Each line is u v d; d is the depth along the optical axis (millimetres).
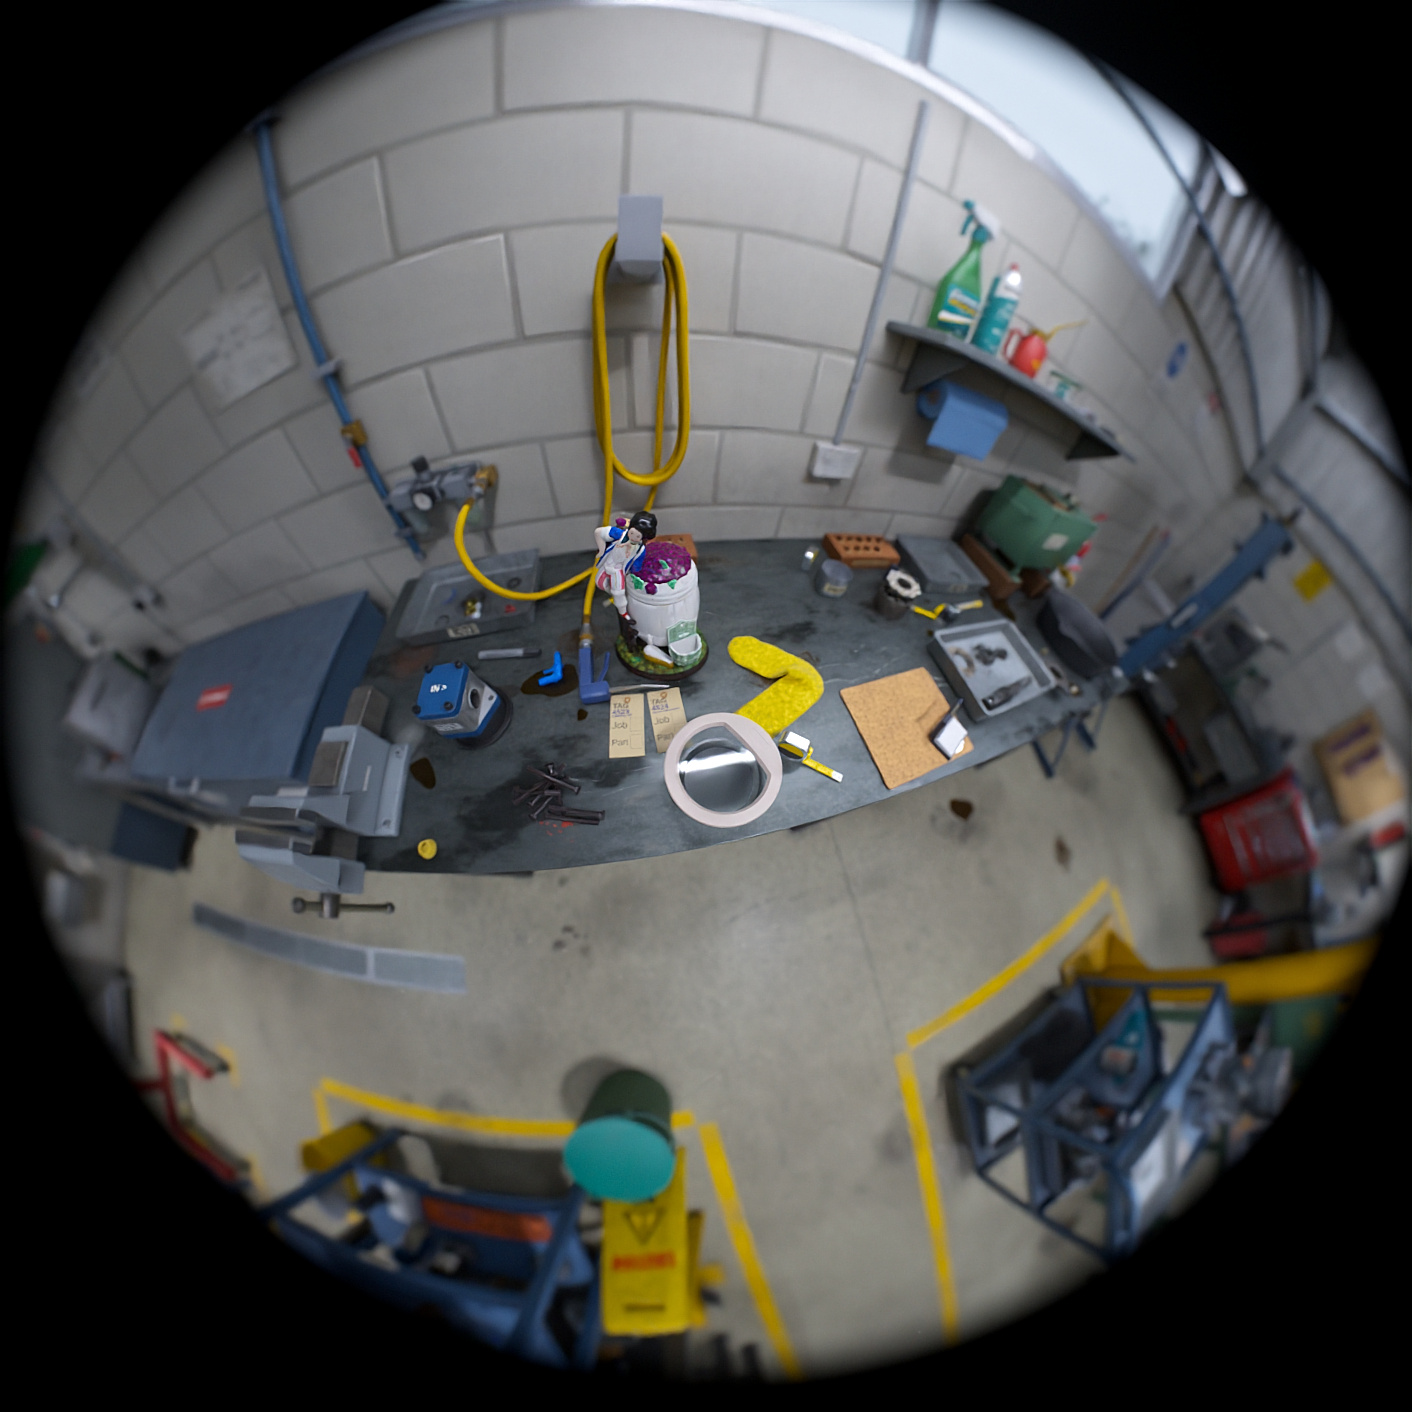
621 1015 848
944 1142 489
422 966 800
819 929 1077
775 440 689
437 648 611
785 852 1248
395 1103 417
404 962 789
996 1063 608
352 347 282
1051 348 461
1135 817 1320
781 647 691
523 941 948
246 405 225
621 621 592
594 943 988
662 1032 826
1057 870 1176
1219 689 1047
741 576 809
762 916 1100
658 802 494
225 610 503
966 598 876
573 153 167
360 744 387
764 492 806
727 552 861
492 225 228
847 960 1006
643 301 405
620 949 988
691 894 1131
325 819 277
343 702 552
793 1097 691
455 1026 700
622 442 628
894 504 898
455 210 184
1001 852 1251
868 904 1134
